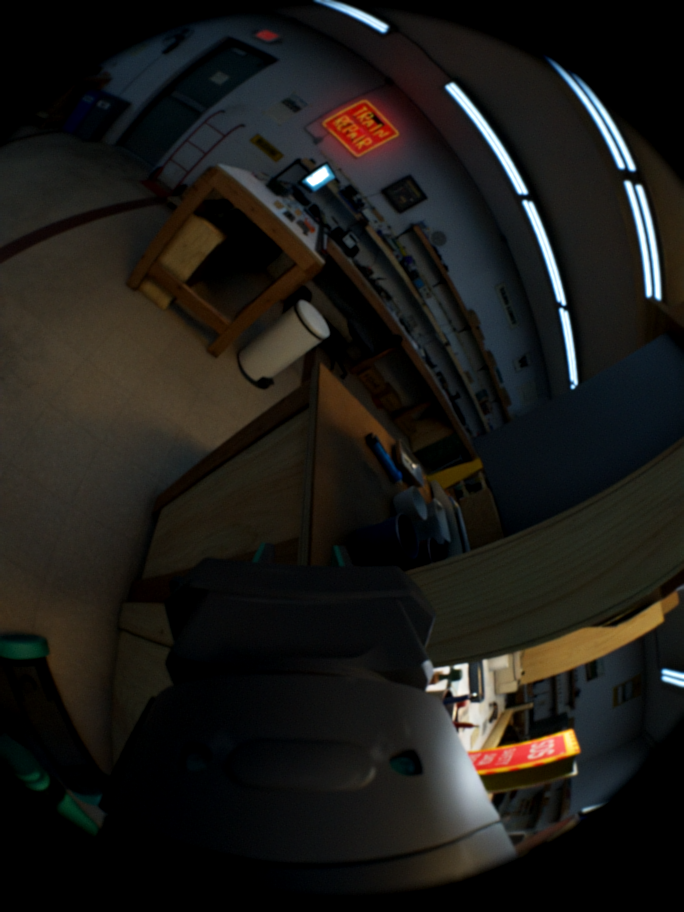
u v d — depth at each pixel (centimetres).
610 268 99.4
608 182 43.2
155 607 56.5
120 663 58.6
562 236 132.4
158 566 74.3
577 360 240.7
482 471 445.1
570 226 112.6
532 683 226.4
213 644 7.1
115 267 123.5
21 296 66.9
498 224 228.1
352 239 254.2
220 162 193.3
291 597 10.2
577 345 225.5
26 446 65.3
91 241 108.6
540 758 17.9
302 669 5.8
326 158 199.5
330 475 48.4
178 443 128.7
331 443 53.3
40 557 57.8
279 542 44.7
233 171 96.3
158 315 144.8
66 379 86.9
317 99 135.4
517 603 17.2
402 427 450.4
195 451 135.5
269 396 206.3
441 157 183.2
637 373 19.1
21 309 67.5
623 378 20.6
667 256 37.9
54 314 84.6
